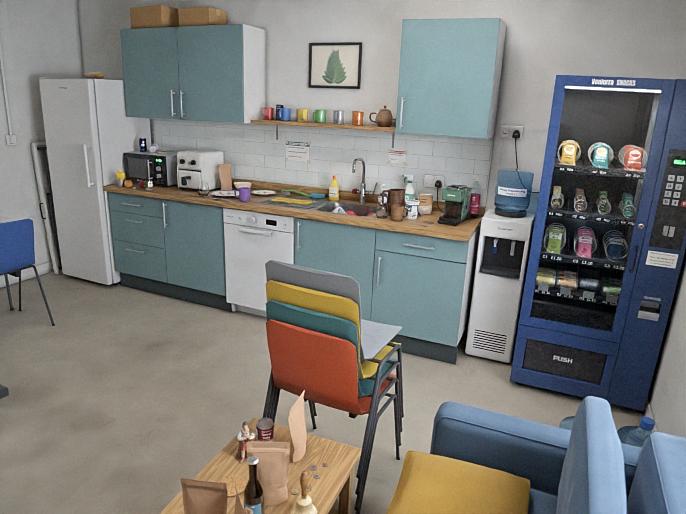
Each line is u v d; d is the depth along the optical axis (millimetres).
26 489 2068
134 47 3935
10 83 4031
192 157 3870
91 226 4176
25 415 2556
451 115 3095
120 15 4300
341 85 3654
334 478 1655
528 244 3055
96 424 2522
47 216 4439
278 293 1871
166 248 3997
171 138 4407
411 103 3175
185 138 4345
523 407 2838
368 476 2260
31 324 3578
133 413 2630
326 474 1672
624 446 1622
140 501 2049
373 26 3456
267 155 4057
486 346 3331
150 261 4108
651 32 2819
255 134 4051
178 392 2843
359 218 3262
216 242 3773
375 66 3524
